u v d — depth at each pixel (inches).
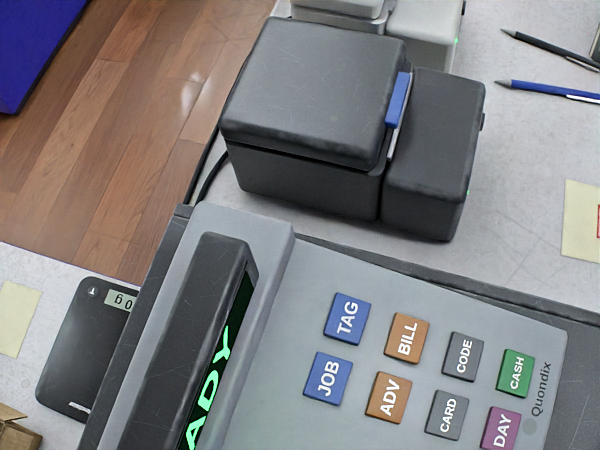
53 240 68.35
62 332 37.08
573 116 25.04
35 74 75.95
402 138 21.47
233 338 14.66
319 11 25.05
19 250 40.73
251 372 15.82
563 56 26.46
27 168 73.10
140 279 64.93
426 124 21.59
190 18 79.61
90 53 79.63
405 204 21.72
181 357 13.20
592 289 21.82
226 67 75.03
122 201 69.12
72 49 80.57
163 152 71.04
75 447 34.72
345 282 16.76
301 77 21.45
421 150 21.18
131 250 66.46
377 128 20.24
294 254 16.98
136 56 78.05
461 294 18.36
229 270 13.87
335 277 16.80
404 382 15.71
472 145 21.06
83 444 17.99
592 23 27.18
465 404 15.53
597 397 16.34
